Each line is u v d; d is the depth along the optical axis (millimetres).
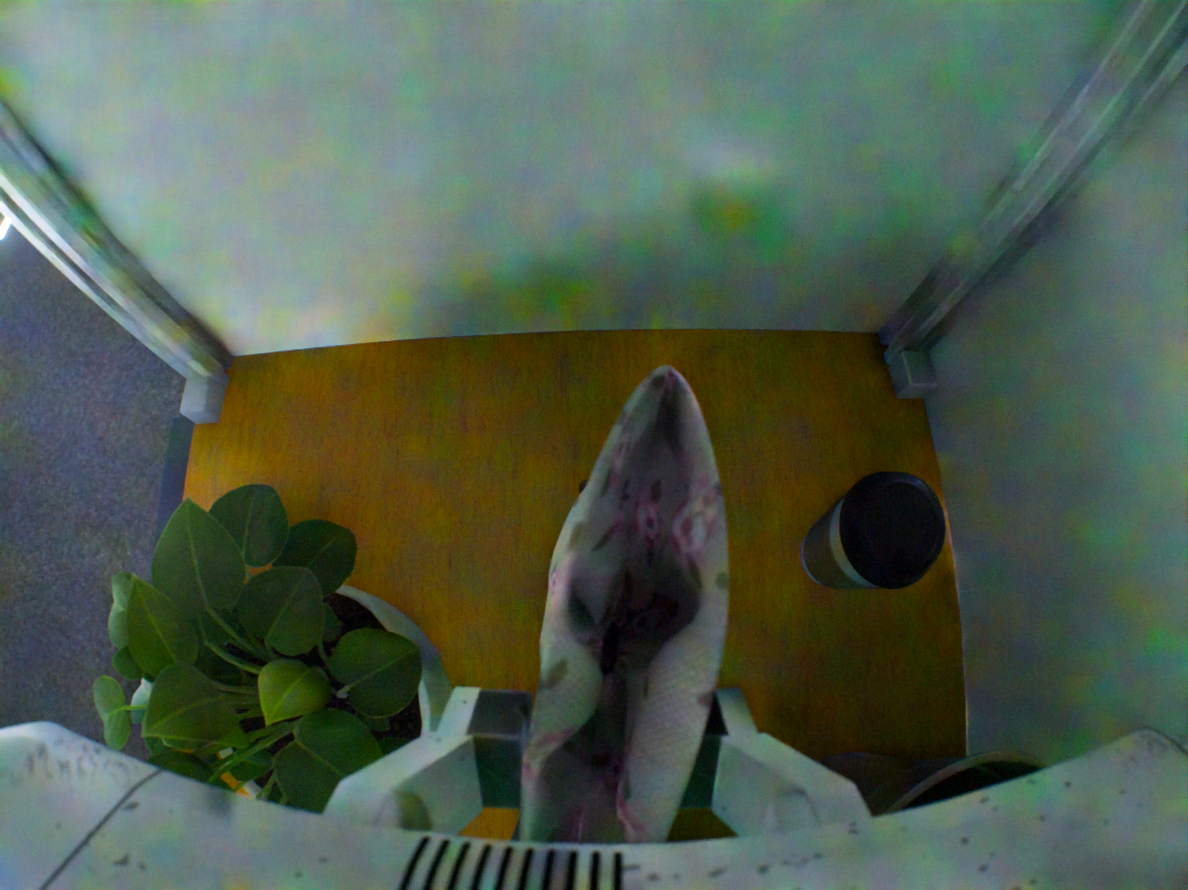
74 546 1062
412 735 241
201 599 172
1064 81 179
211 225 271
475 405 410
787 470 401
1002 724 300
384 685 203
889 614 369
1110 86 153
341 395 410
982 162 248
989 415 337
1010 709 294
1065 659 249
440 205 290
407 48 191
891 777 235
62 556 1050
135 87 166
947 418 390
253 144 223
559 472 396
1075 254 235
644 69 213
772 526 388
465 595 367
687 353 428
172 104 184
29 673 934
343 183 262
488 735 87
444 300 380
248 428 399
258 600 183
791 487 397
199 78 176
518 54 202
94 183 210
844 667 357
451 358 421
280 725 230
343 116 220
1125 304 203
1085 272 230
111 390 1204
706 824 322
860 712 346
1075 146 190
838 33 187
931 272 350
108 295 272
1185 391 169
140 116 182
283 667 175
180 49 157
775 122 241
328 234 299
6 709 885
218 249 292
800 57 202
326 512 381
